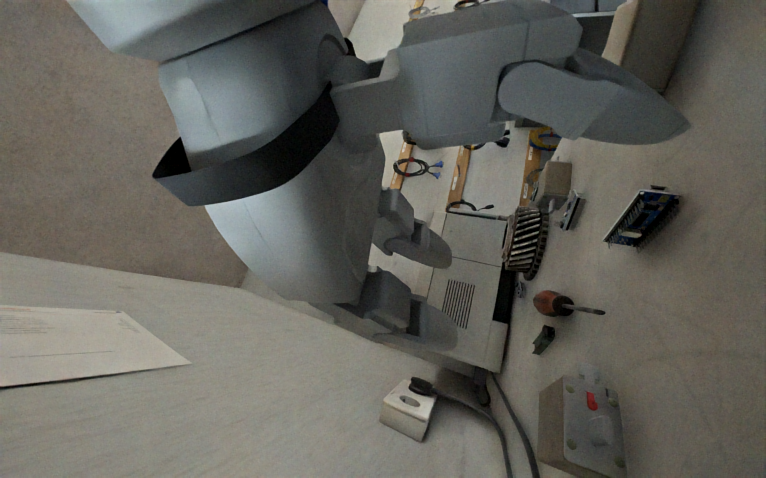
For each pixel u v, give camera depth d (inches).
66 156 27.85
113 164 32.13
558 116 2.16
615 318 5.91
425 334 4.94
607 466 4.42
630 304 5.42
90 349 13.36
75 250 30.11
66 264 28.68
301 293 3.13
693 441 3.18
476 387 19.88
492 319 21.65
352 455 12.00
